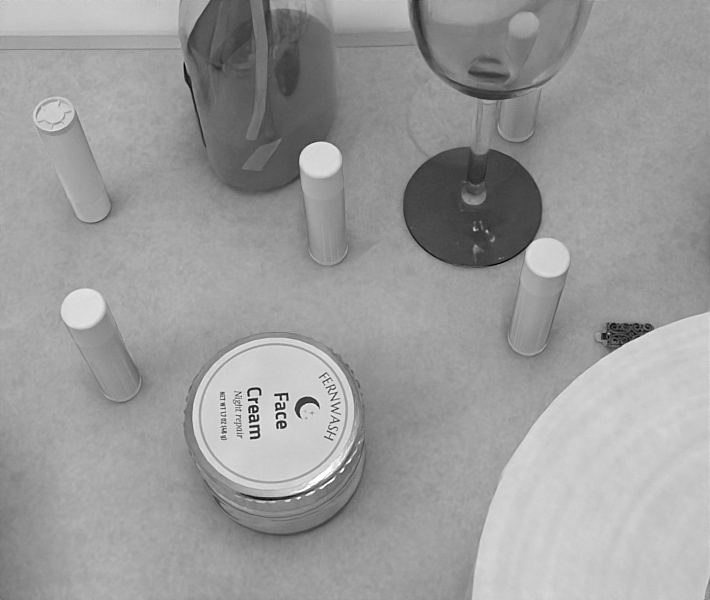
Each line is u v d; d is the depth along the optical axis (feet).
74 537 1.470
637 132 1.711
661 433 0.717
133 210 1.673
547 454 0.713
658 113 1.725
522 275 1.405
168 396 1.549
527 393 1.540
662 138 1.706
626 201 1.662
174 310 1.603
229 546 1.461
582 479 0.706
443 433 1.519
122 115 1.744
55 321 1.600
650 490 0.702
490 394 1.541
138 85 1.767
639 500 0.699
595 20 1.801
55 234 1.659
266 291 1.613
